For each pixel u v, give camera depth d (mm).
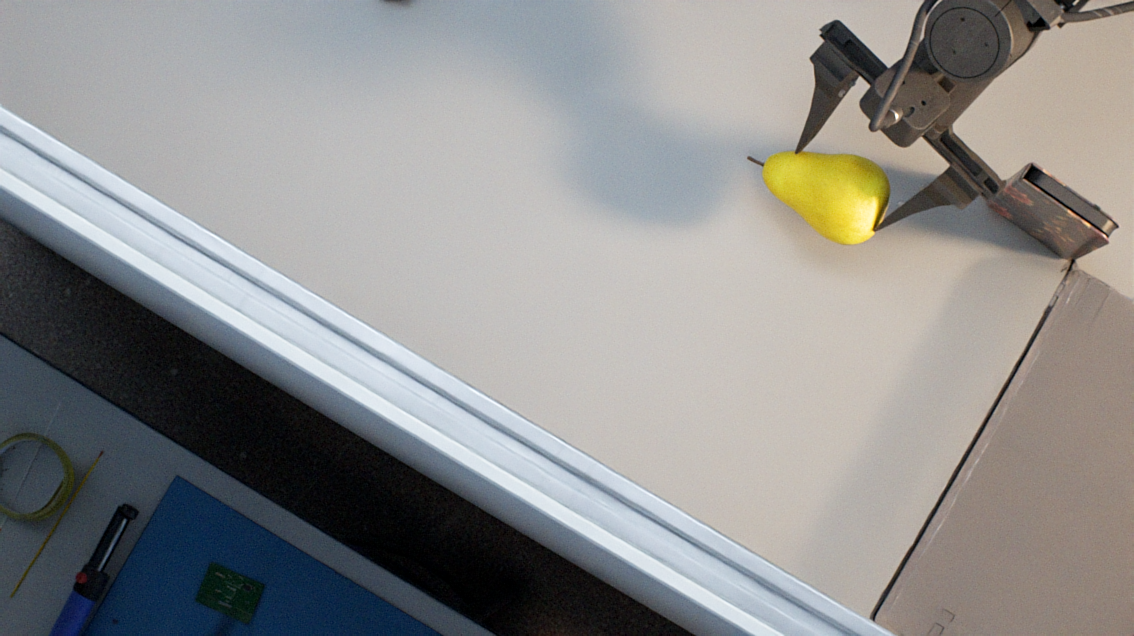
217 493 1695
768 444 1751
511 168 1773
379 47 1782
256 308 813
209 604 1682
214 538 1689
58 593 1687
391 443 1223
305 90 1779
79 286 2476
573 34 1784
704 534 805
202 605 1683
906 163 1774
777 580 803
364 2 1786
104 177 817
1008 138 1776
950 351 1759
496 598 2317
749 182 1772
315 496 2453
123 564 1689
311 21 1785
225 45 1783
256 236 1767
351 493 2454
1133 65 1783
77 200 816
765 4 1787
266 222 1768
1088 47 1784
